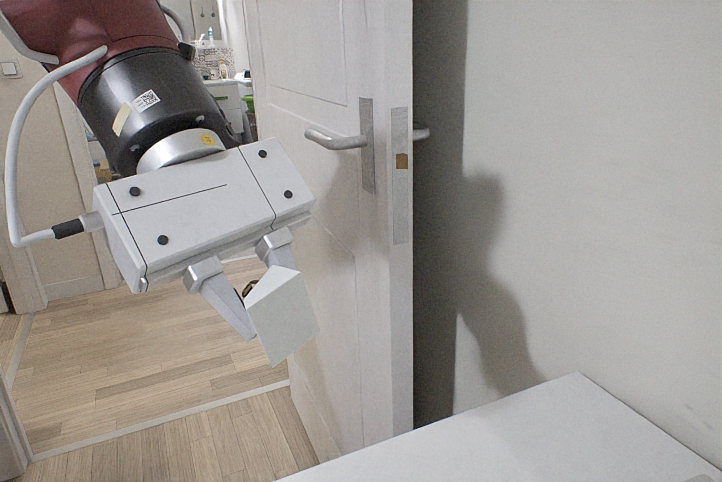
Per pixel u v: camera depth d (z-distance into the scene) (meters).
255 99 2.704
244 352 2.070
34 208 2.419
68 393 1.876
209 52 5.371
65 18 0.316
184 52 0.353
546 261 0.674
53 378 1.966
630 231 0.547
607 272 0.586
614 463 0.498
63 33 0.321
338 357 1.094
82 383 1.928
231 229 0.322
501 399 0.590
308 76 0.936
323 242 1.043
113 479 1.493
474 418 0.563
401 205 0.706
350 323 0.966
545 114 0.627
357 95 0.728
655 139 0.501
